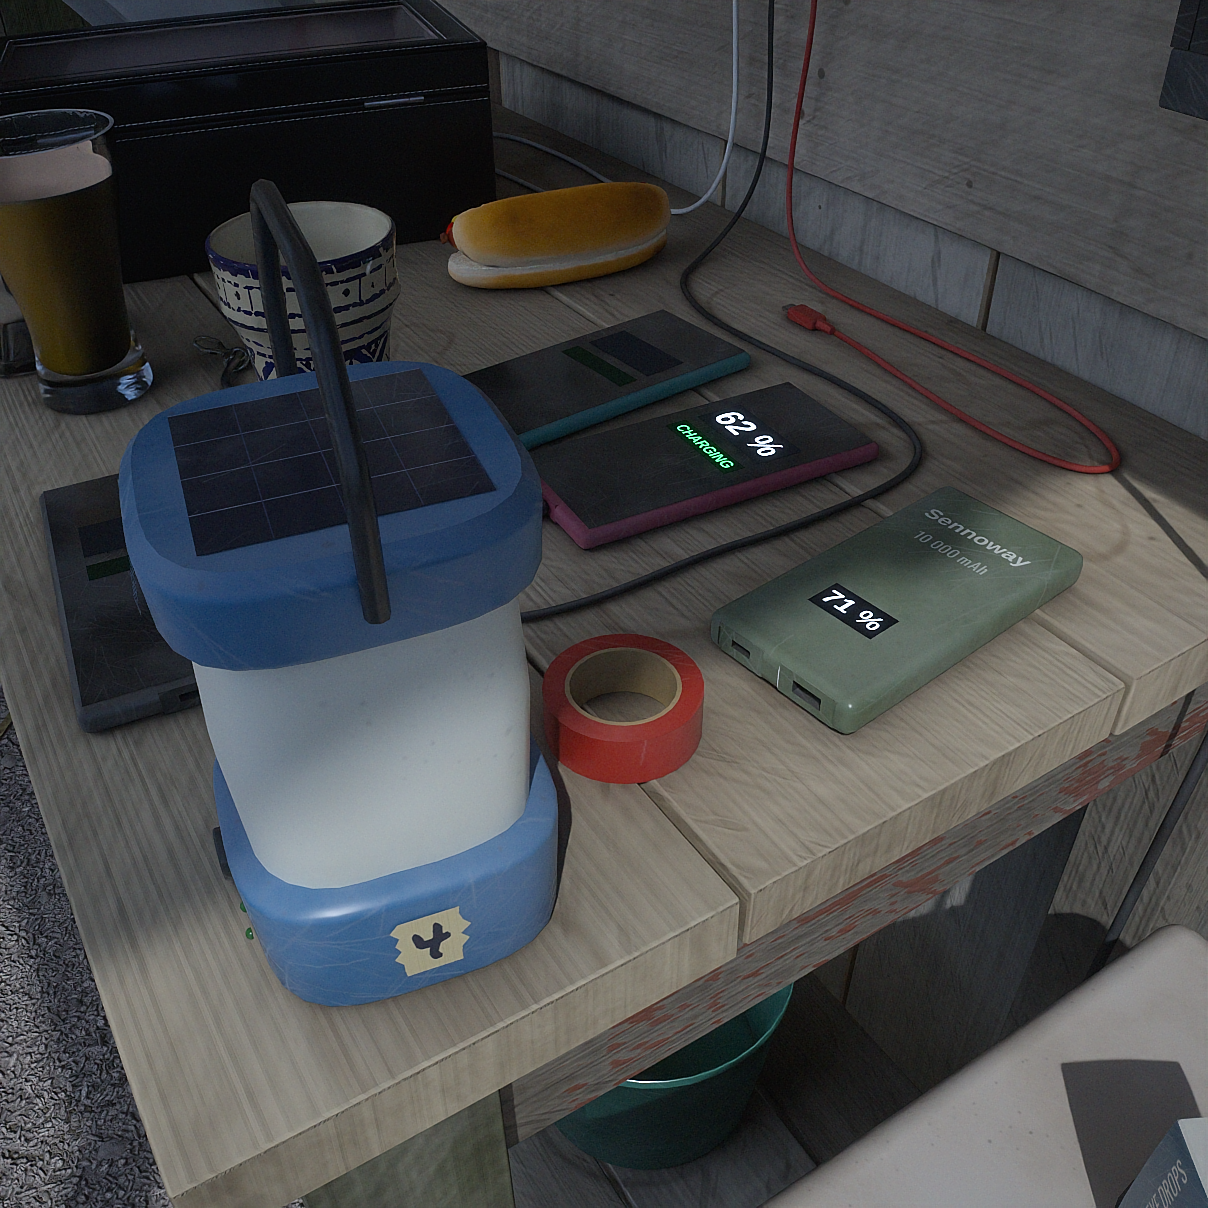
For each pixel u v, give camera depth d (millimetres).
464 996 332
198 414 287
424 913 309
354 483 219
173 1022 326
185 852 375
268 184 250
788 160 725
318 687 260
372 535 227
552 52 953
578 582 488
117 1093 1252
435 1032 323
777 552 503
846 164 709
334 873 298
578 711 396
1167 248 544
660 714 394
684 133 876
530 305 714
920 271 719
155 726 422
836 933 449
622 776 394
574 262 725
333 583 238
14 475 564
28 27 2067
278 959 317
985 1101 470
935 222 664
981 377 630
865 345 663
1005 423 590
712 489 523
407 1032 323
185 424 283
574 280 734
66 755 410
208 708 273
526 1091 385
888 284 747
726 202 862
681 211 820
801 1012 949
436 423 281
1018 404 606
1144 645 449
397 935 309
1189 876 619
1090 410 600
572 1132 842
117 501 522
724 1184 836
